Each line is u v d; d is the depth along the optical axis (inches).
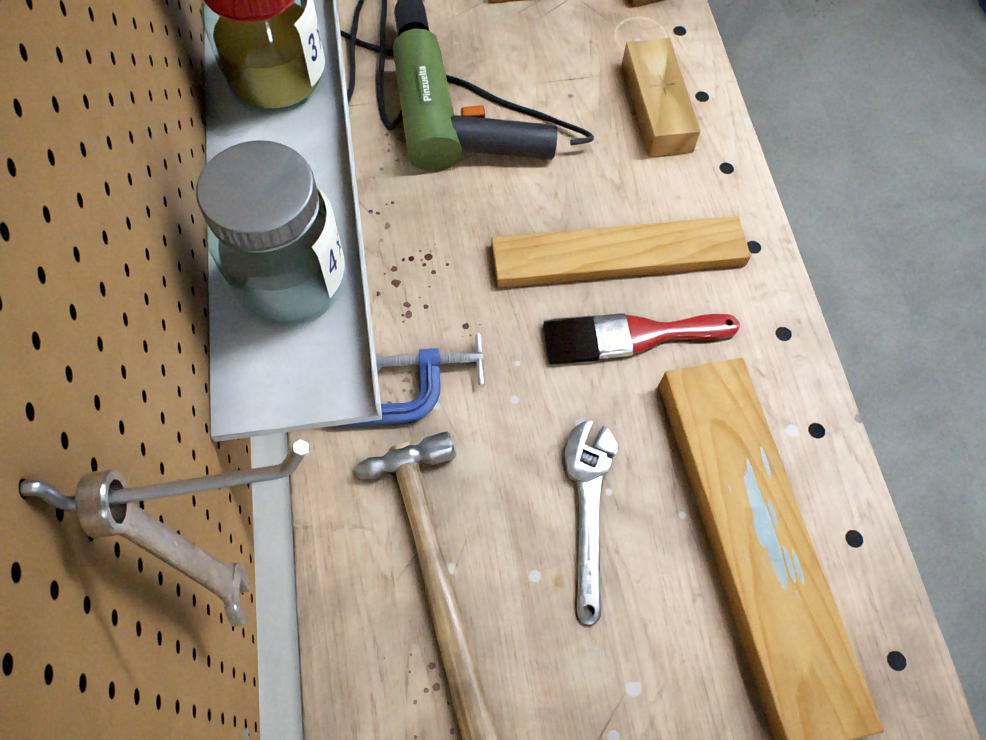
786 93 91.14
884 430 74.37
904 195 85.69
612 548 33.89
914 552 69.71
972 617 67.59
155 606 14.21
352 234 21.74
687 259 39.09
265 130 23.11
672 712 31.31
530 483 34.95
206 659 16.76
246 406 19.57
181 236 19.03
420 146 39.93
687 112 41.92
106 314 13.67
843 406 36.97
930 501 71.67
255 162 17.98
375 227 40.20
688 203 41.45
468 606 32.71
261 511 28.27
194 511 17.23
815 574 32.22
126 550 13.21
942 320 79.45
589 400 36.68
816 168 86.83
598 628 32.52
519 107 43.40
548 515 34.39
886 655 32.47
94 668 11.50
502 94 44.09
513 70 44.84
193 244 20.04
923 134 89.27
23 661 9.64
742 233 39.83
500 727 30.89
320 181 22.43
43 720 9.93
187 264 19.24
